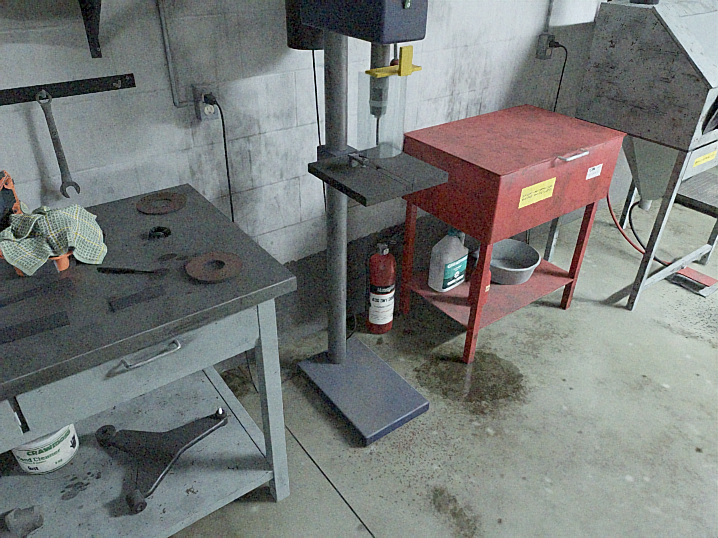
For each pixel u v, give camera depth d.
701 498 1.889
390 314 2.564
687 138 2.319
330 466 1.976
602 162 2.309
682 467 1.996
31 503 1.650
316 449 2.038
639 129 2.471
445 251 2.480
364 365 2.352
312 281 2.455
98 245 1.438
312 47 1.749
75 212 1.447
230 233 1.559
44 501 1.656
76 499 1.664
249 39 1.797
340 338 2.281
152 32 1.616
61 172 1.595
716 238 3.082
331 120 1.790
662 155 2.642
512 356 2.490
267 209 2.138
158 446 1.795
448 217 2.212
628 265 3.167
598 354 2.511
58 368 1.105
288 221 2.225
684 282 3.004
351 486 1.908
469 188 2.068
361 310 2.746
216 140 1.885
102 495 1.677
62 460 1.747
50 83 1.520
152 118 1.725
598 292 2.931
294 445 2.052
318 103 2.062
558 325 2.686
